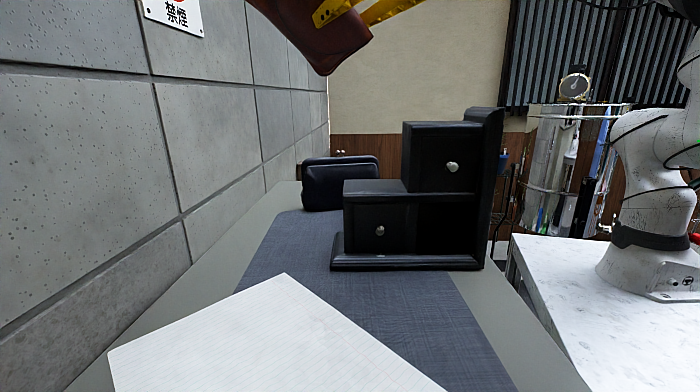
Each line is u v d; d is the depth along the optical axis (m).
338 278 0.445
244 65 0.716
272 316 0.368
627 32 2.036
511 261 0.972
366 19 0.359
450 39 2.115
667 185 0.629
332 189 0.697
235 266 0.485
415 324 0.353
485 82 2.195
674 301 0.641
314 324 0.354
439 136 0.416
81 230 0.308
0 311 0.240
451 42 2.121
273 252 0.522
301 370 0.295
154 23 0.413
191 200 0.501
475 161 0.427
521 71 2.141
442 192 0.442
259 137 0.825
